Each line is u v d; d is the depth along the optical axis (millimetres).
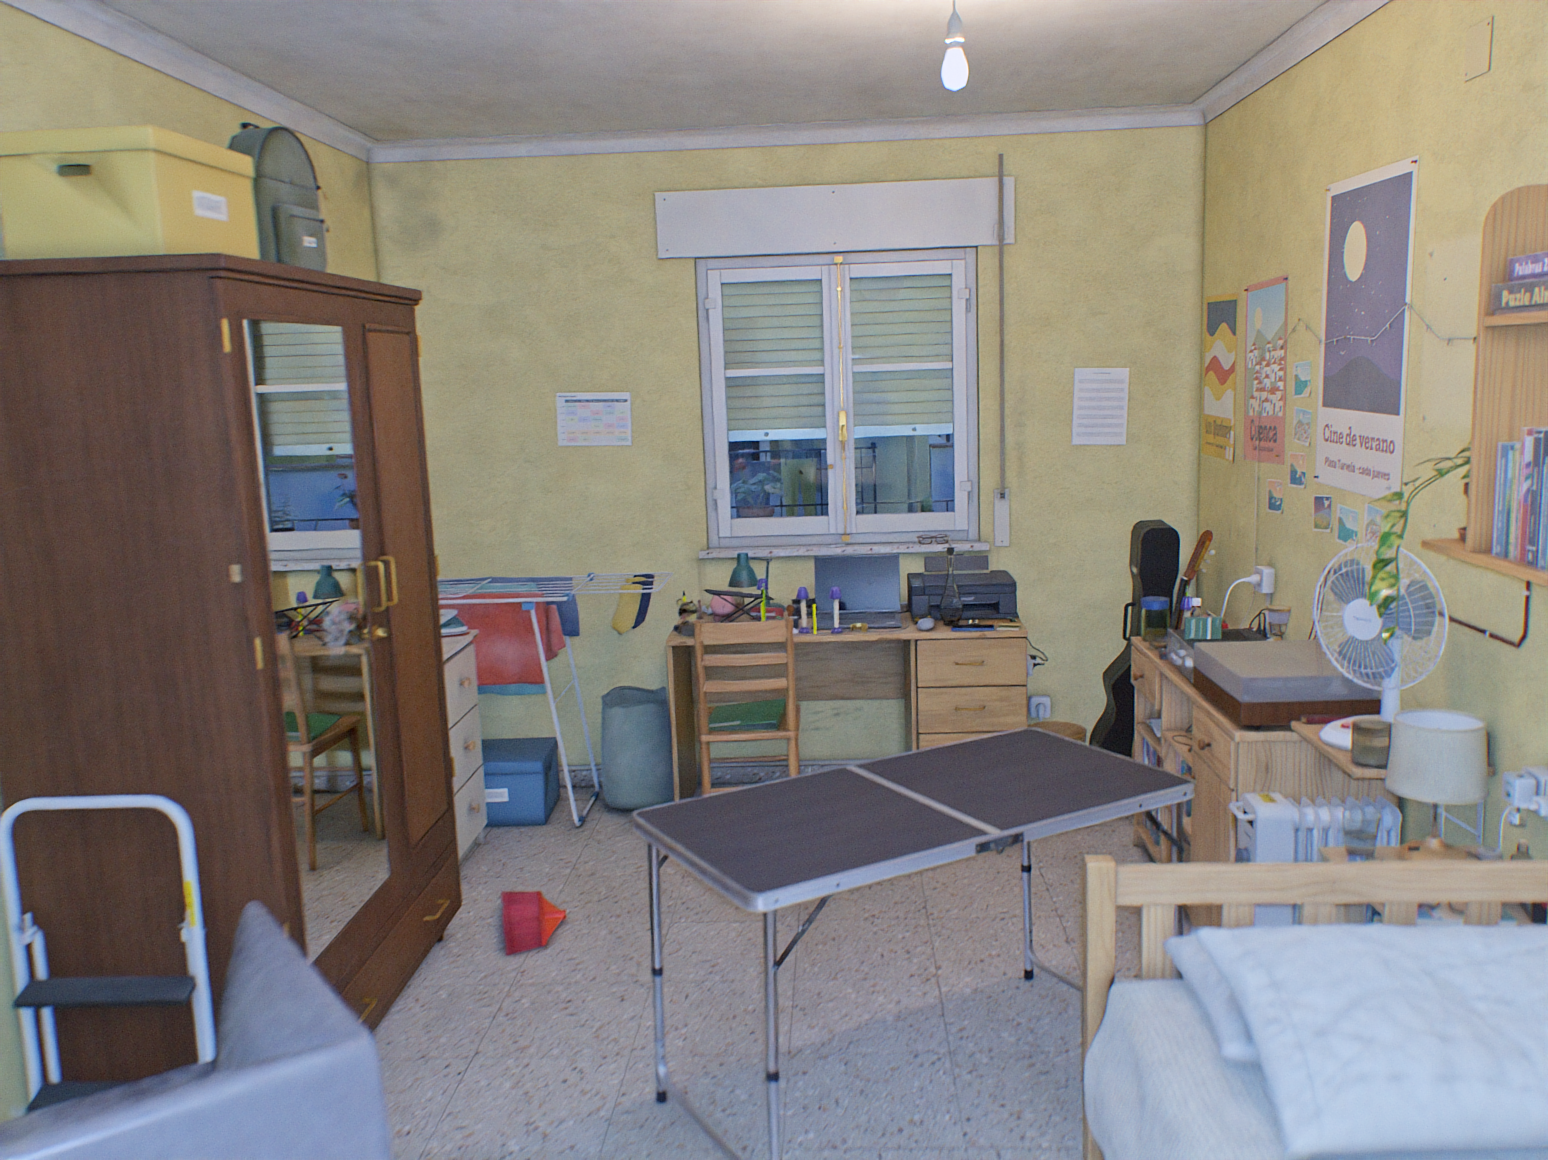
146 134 2602
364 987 3229
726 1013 3505
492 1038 3421
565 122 4787
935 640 4689
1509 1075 1761
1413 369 3219
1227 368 4739
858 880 2601
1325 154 3758
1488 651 2885
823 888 2560
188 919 2755
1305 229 3928
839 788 3105
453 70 3934
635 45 3706
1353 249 3564
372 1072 1976
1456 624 3030
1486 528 2446
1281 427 4176
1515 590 2764
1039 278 5069
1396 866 2331
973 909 4110
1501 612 2824
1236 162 4581
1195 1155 1846
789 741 4552
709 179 5065
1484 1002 1888
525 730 5465
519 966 3830
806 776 3205
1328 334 3759
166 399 2630
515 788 5004
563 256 5138
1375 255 3423
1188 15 3618
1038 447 5175
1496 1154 1768
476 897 4350
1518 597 2752
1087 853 4541
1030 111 4901
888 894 4249
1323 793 3349
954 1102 3048
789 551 5239
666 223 5088
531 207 5113
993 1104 3035
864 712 5385
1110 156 4984
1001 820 2851
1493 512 2441
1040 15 3550
